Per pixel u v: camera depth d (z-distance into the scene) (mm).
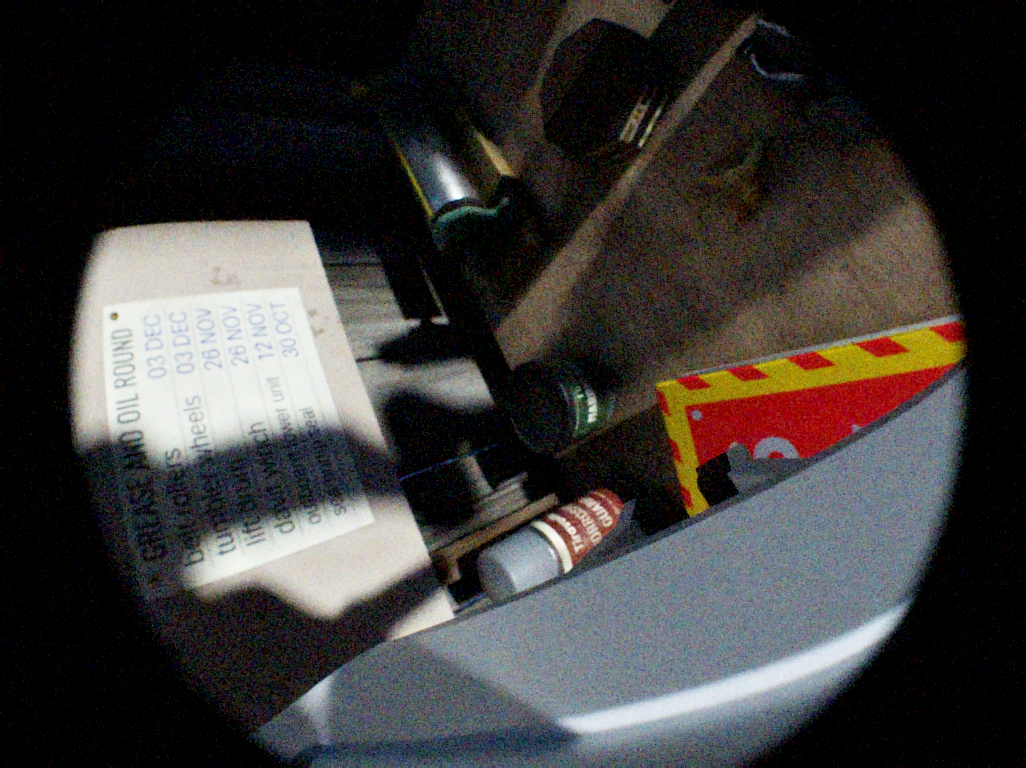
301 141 734
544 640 58
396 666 81
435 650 78
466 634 76
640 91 308
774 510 51
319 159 735
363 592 352
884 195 231
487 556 343
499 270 529
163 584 271
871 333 258
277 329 427
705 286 349
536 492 625
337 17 993
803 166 268
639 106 320
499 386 691
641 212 383
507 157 511
